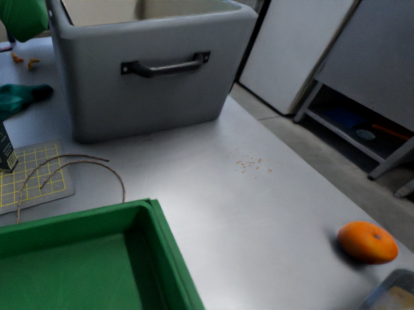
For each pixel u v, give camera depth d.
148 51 0.448
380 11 1.279
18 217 0.429
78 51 0.416
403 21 1.202
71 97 0.489
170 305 0.303
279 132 1.859
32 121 0.650
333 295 0.331
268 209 0.433
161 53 0.458
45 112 0.680
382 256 0.331
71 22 0.459
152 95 0.520
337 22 1.487
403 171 1.540
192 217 0.425
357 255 0.350
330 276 0.349
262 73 2.094
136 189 0.474
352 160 1.623
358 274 0.349
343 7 1.444
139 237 0.388
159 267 0.326
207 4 0.573
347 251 0.362
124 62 0.446
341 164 1.600
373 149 1.478
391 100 1.293
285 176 0.487
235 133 0.590
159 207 0.346
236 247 0.384
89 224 0.352
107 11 0.912
